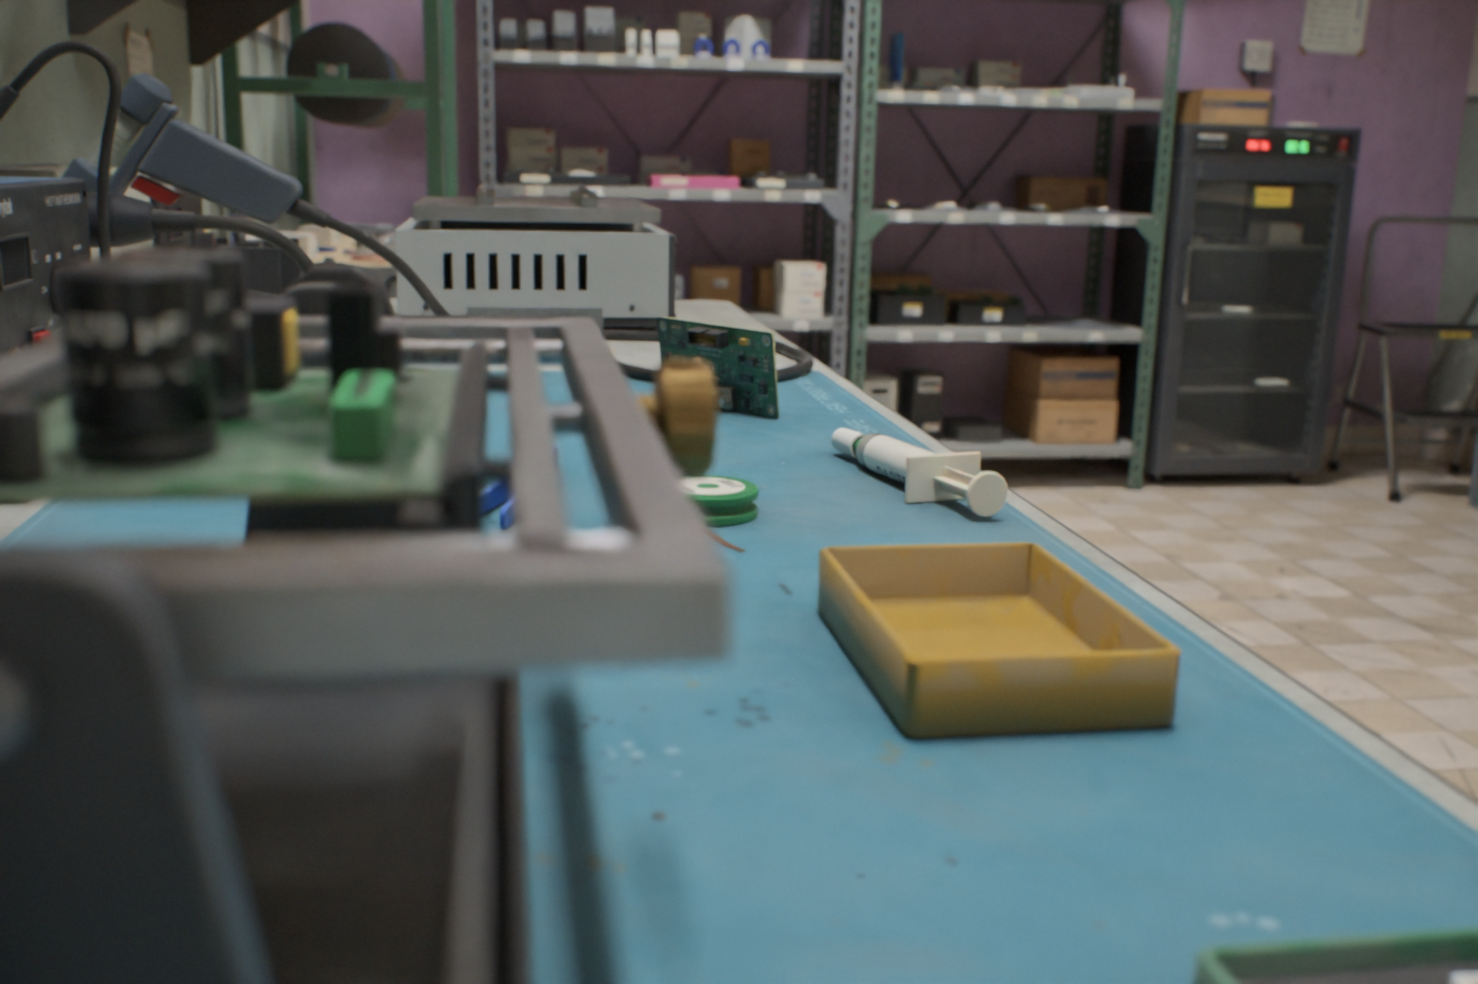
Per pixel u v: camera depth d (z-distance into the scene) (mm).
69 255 819
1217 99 4127
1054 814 331
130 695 134
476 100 4167
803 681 411
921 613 465
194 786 139
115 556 138
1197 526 3882
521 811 291
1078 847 315
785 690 404
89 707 133
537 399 265
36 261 757
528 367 303
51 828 136
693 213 4344
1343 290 4748
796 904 289
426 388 302
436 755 335
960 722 371
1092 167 4511
